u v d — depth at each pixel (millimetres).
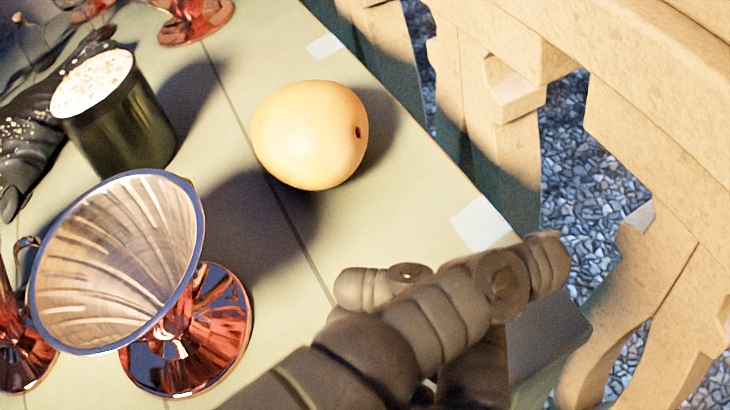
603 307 389
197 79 497
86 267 283
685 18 165
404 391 91
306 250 342
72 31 671
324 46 487
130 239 299
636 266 319
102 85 345
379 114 411
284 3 563
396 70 663
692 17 160
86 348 215
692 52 152
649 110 186
